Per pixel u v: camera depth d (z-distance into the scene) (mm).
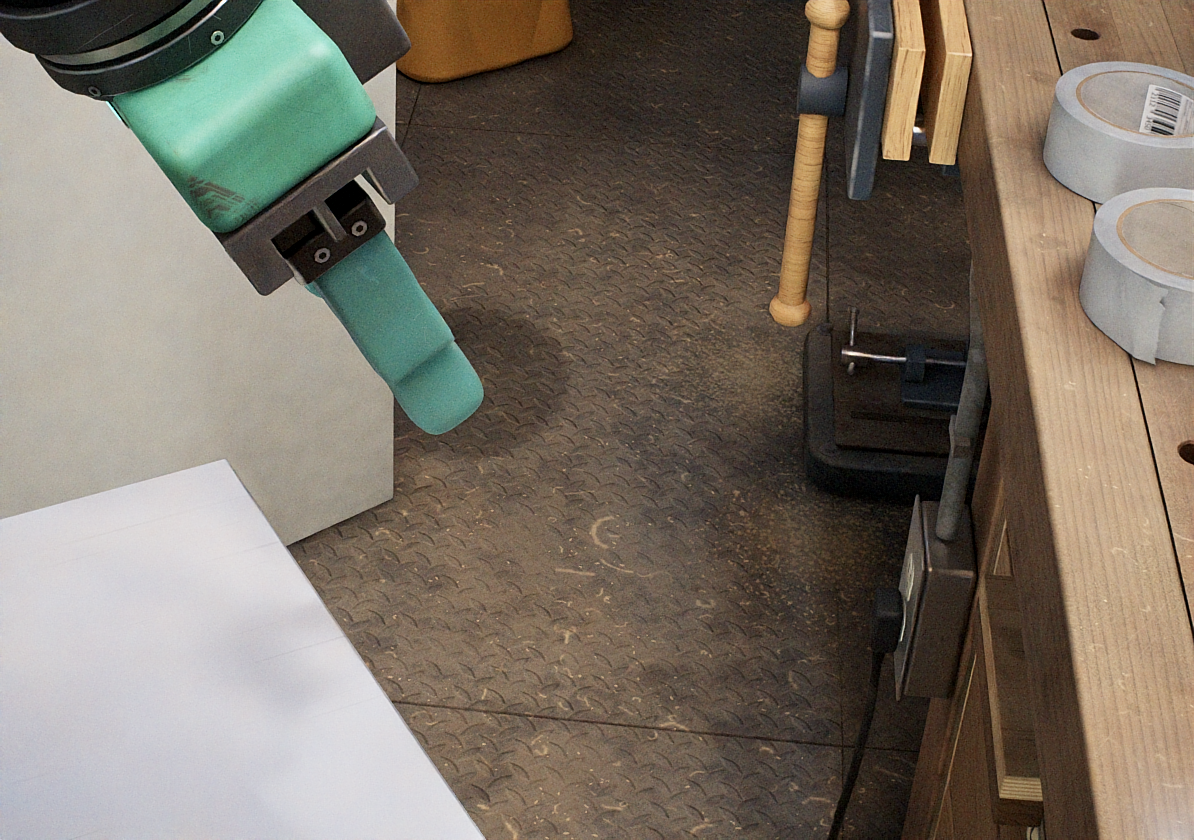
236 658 858
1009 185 1244
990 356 1214
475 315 2701
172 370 2074
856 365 2521
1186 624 930
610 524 2372
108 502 935
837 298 2778
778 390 2600
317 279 516
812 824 2016
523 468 2447
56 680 841
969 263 2868
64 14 463
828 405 2502
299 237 506
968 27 1426
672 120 3155
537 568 2304
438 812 795
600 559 2322
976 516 1535
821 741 2109
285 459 2241
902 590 1595
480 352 2634
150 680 845
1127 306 1094
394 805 797
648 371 2619
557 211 2922
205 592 890
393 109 2099
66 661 851
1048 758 940
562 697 2142
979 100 1344
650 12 3458
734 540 2360
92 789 794
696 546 2348
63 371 1984
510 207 2924
